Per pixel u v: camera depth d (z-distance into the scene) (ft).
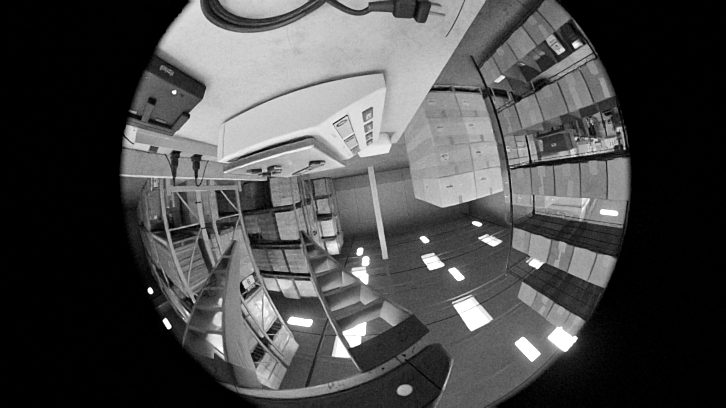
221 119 0.630
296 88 0.680
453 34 0.418
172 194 3.753
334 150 1.131
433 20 0.356
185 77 0.174
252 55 0.347
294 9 0.237
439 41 0.474
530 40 1.186
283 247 21.071
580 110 1.047
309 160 0.944
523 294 2.289
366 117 0.838
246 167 0.708
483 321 13.190
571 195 1.328
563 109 1.212
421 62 0.635
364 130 1.064
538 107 1.890
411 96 1.011
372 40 0.469
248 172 0.763
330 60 0.546
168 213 4.518
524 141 5.191
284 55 0.428
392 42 0.490
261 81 0.519
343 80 0.654
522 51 1.601
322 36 0.397
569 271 0.970
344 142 1.060
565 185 1.504
